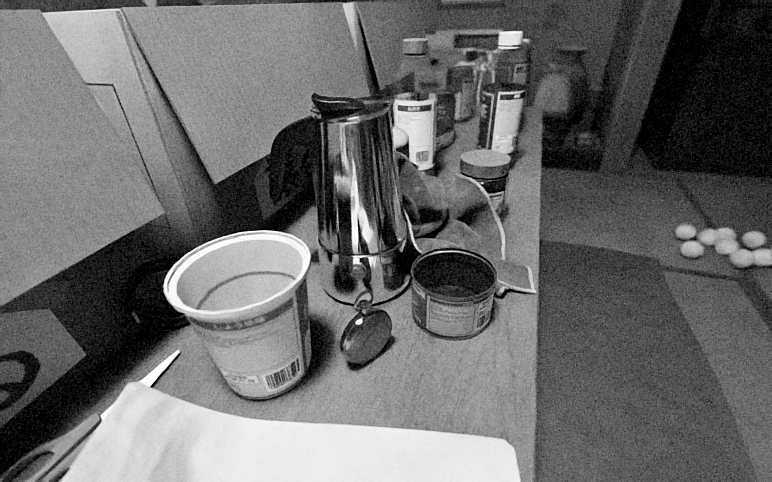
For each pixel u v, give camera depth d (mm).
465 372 302
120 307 332
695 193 1769
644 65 1717
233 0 2217
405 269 377
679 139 1929
